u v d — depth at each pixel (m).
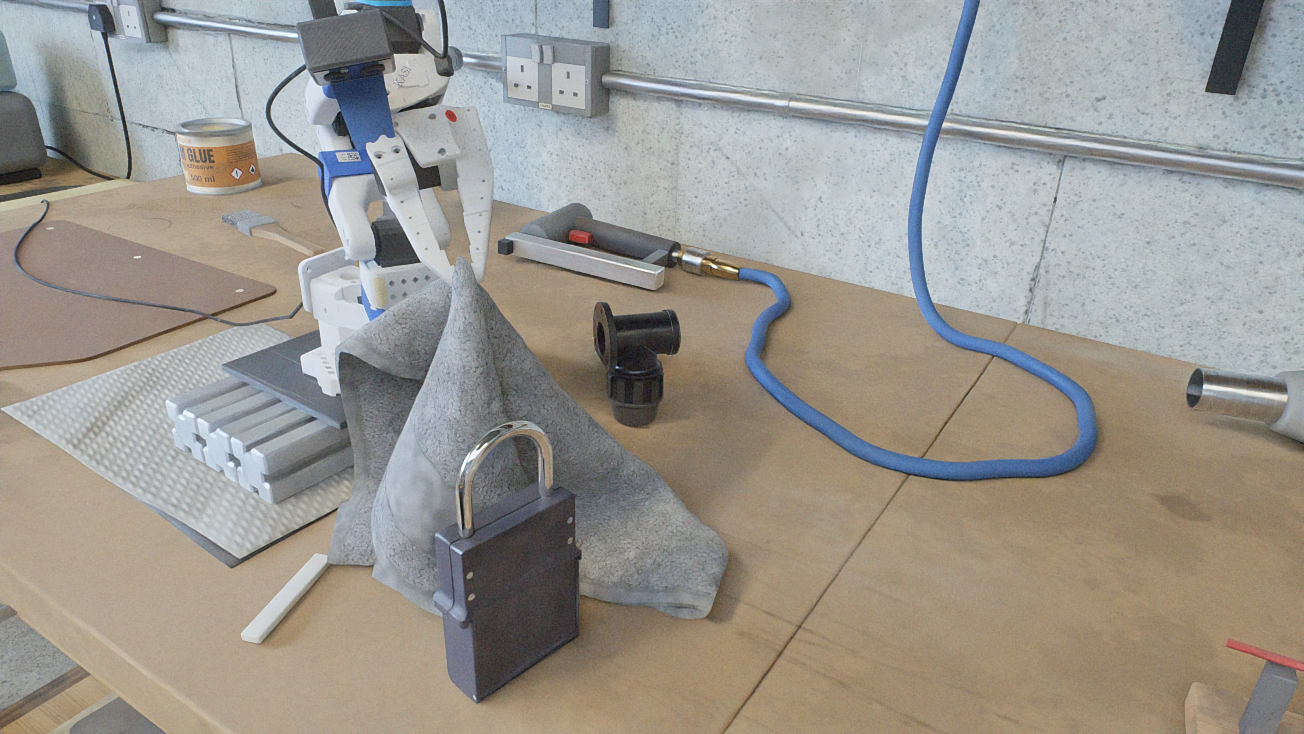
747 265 1.090
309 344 0.735
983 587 0.565
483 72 1.255
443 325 0.518
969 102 0.921
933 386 0.815
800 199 1.064
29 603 0.548
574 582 0.494
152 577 0.547
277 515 0.603
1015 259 0.954
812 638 0.519
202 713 0.457
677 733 0.455
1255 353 0.862
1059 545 0.607
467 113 0.513
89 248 1.052
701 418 0.747
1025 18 0.867
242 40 1.514
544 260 1.040
